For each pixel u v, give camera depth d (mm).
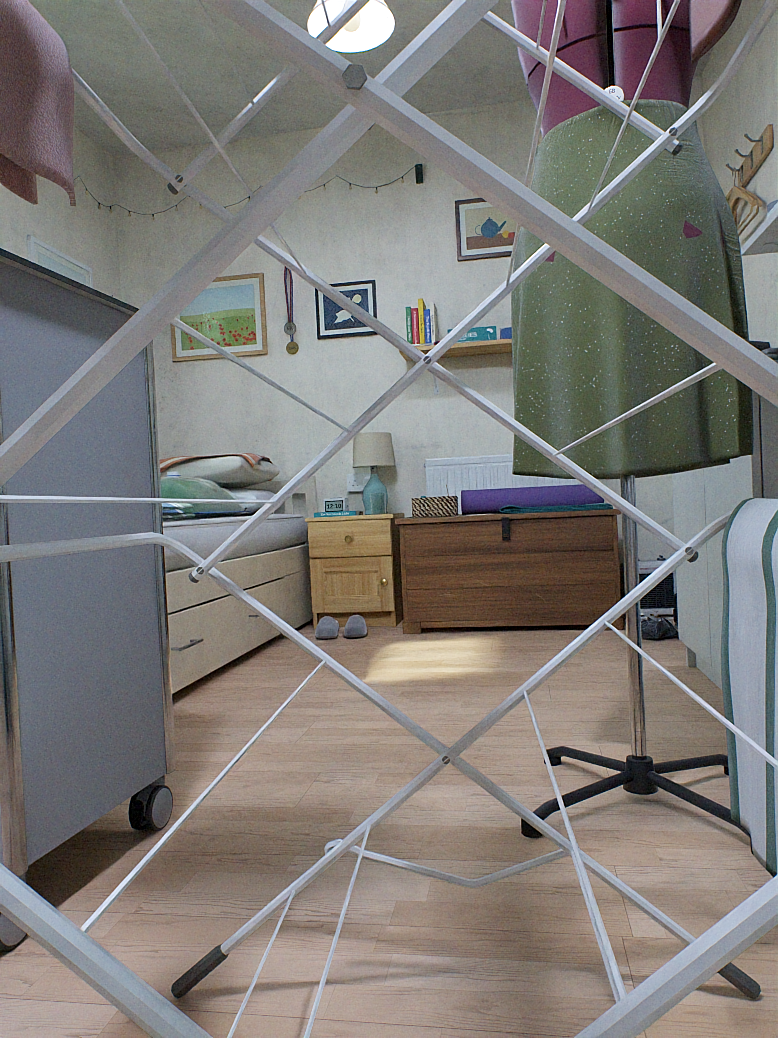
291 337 3739
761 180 2652
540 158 1278
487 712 1907
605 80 1193
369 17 2516
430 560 3114
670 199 1160
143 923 990
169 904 1035
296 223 3718
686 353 1158
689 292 1162
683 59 1194
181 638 2194
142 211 3851
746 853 1102
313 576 3377
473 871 1086
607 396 1169
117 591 1184
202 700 2173
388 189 3637
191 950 923
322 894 1042
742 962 849
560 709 1902
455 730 1768
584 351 1191
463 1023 770
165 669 1301
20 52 567
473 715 1886
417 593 3127
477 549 3081
